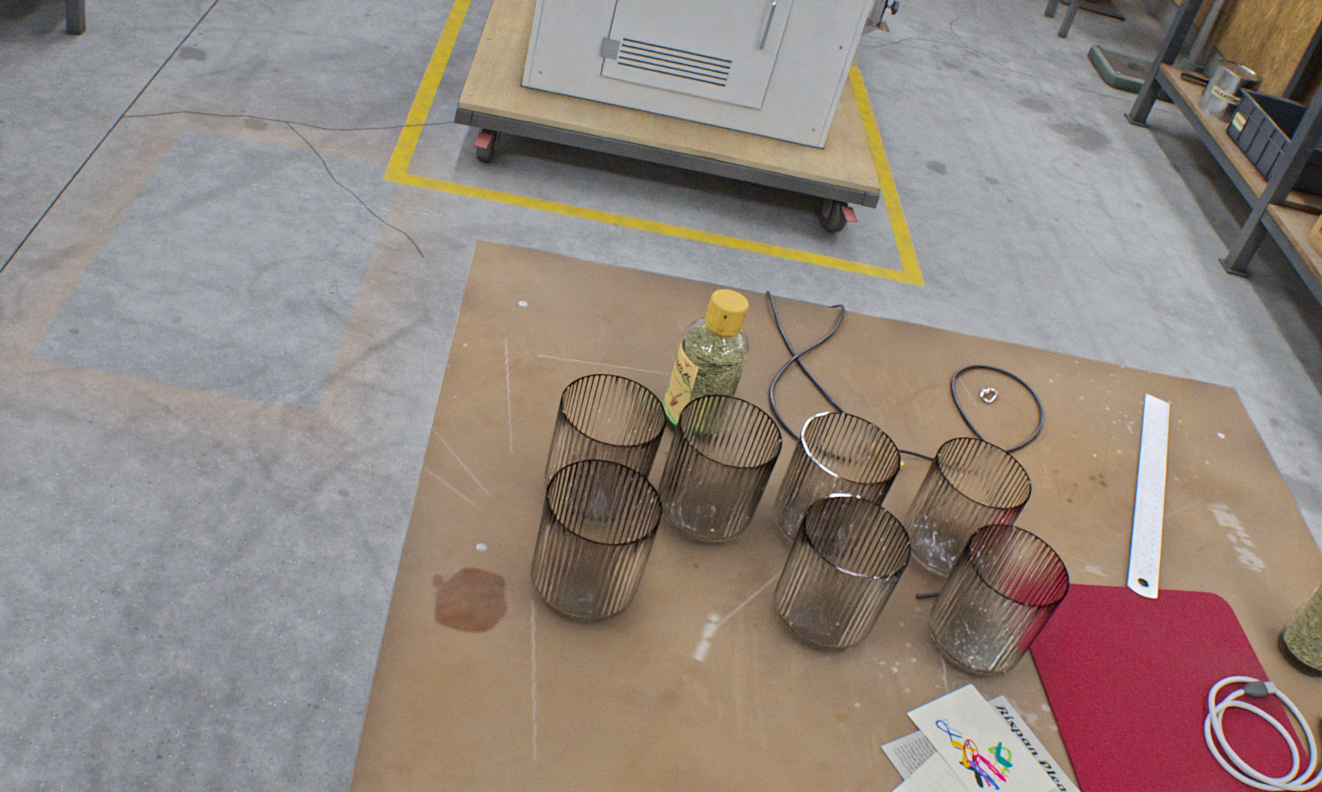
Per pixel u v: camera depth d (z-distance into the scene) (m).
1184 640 1.002
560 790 0.771
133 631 1.692
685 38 2.837
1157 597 1.039
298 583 1.834
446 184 2.834
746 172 2.906
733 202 3.064
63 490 1.863
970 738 0.874
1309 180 3.378
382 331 2.358
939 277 3.001
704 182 3.113
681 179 3.099
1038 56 4.505
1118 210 3.570
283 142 2.827
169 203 2.535
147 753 1.547
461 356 1.096
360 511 1.980
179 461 1.972
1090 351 2.888
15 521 1.791
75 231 2.388
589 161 3.068
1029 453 1.169
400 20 3.495
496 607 0.880
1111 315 3.052
